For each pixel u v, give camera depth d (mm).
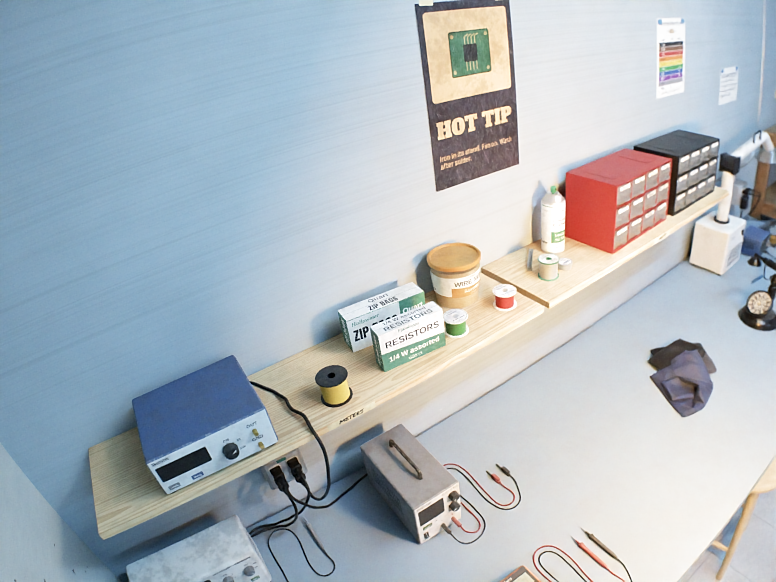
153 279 878
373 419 1330
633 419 1338
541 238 1346
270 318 1046
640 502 1099
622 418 1351
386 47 948
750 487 1039
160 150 800
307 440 893
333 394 933
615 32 1282
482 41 1058
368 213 1078
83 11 642
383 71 966
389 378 994
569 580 969
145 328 903
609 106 1381
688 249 2044
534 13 1105
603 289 1726
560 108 1271
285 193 959
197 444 780
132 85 733
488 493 1223
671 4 1382
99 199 773
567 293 1161
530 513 1146
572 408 1426
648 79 1444
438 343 1046
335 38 886
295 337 1097
